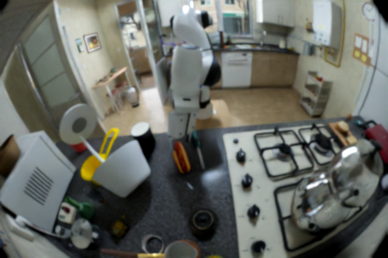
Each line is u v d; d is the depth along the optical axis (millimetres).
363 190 81
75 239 223
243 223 306
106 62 2645
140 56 4312
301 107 2068
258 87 2731
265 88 2728
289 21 1784
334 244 147
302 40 1721
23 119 836
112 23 2209
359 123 428
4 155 158
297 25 1732
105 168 309
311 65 1775
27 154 258
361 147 108
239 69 2430
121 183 326
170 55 2278
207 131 620
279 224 274
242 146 517
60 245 210
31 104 957
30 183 244
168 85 3034
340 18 651
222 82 2645
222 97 2601
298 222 196
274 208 315
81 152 619
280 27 2147
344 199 101
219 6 2064
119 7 3018
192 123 460
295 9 1542
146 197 413
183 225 334
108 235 305
